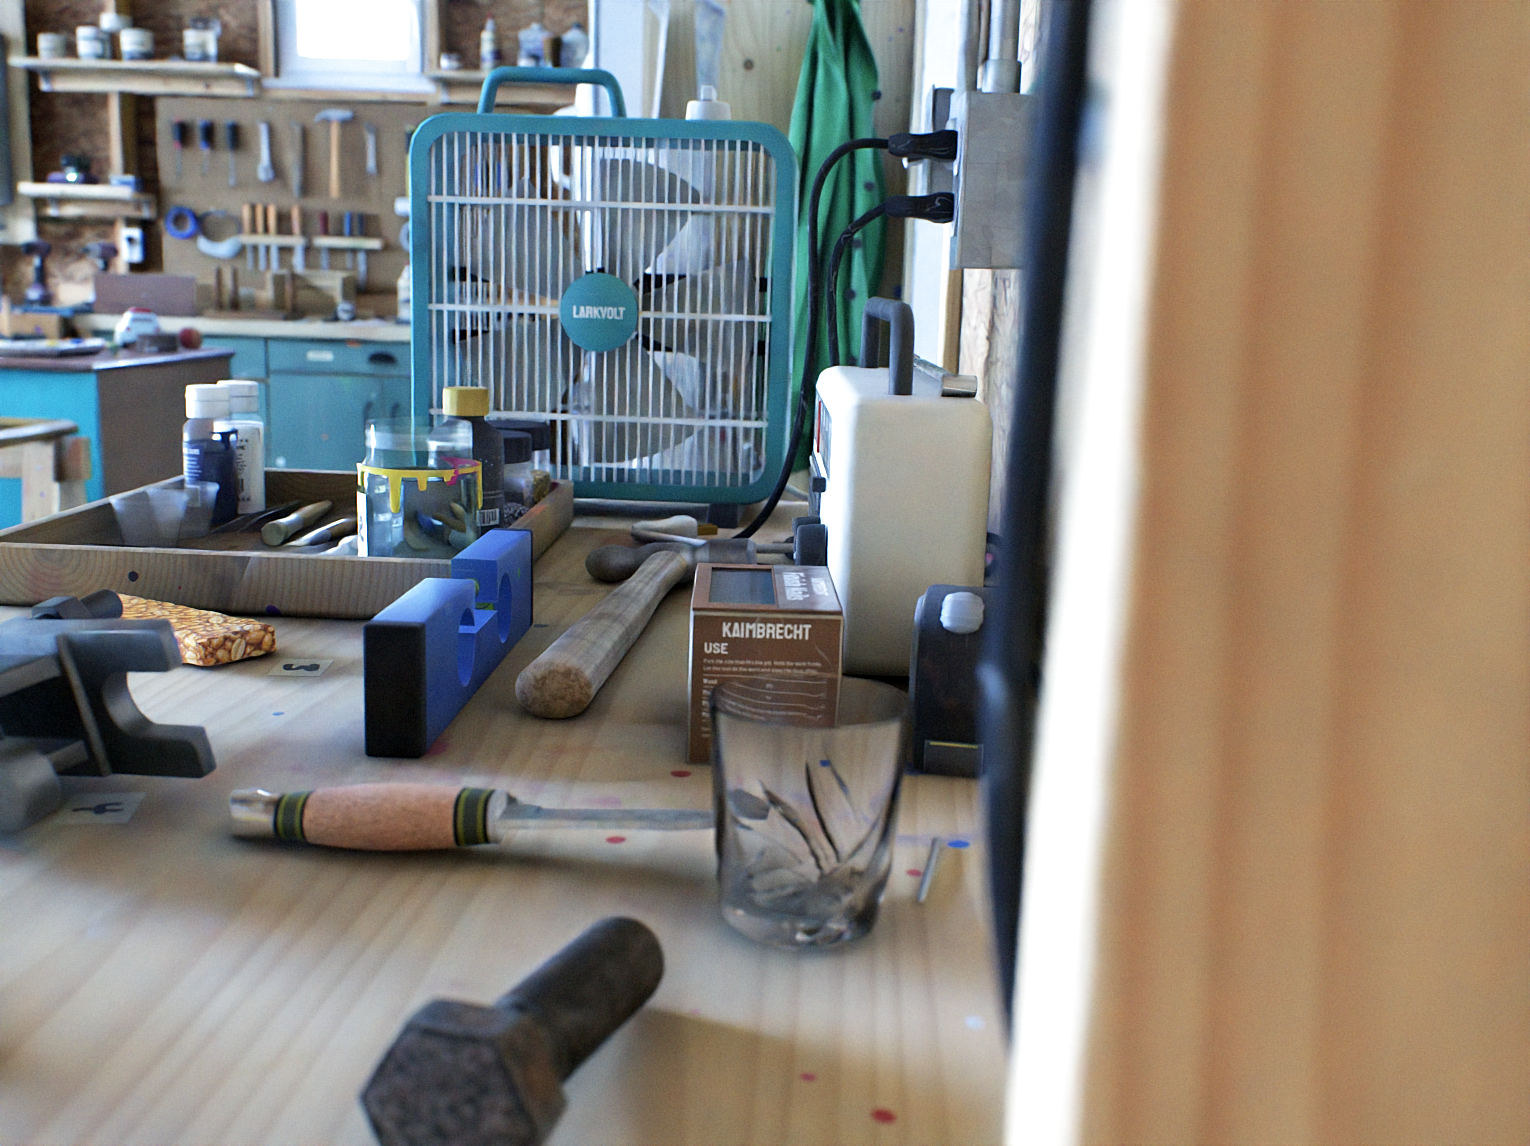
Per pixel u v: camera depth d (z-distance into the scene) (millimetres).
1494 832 156
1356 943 159
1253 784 157
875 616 674
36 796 437
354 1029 362
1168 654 155
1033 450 177
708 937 420
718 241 2511
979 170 920
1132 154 148
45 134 5808
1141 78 146
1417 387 148
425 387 1141
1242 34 143
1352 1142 164
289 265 5691
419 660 557
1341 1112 163
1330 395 149
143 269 5885
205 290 5222
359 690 655
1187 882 159
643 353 1181
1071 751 168
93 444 3333
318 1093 333
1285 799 157
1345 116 144
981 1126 329
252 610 784
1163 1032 163
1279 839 158
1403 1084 162
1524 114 143
